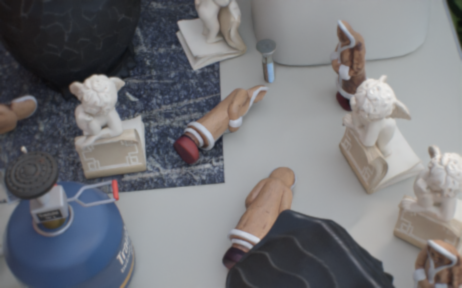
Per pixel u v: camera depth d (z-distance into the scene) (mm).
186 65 880
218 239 745
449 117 806
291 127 817
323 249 531
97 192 695
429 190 653
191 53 870
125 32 828
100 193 698
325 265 520
